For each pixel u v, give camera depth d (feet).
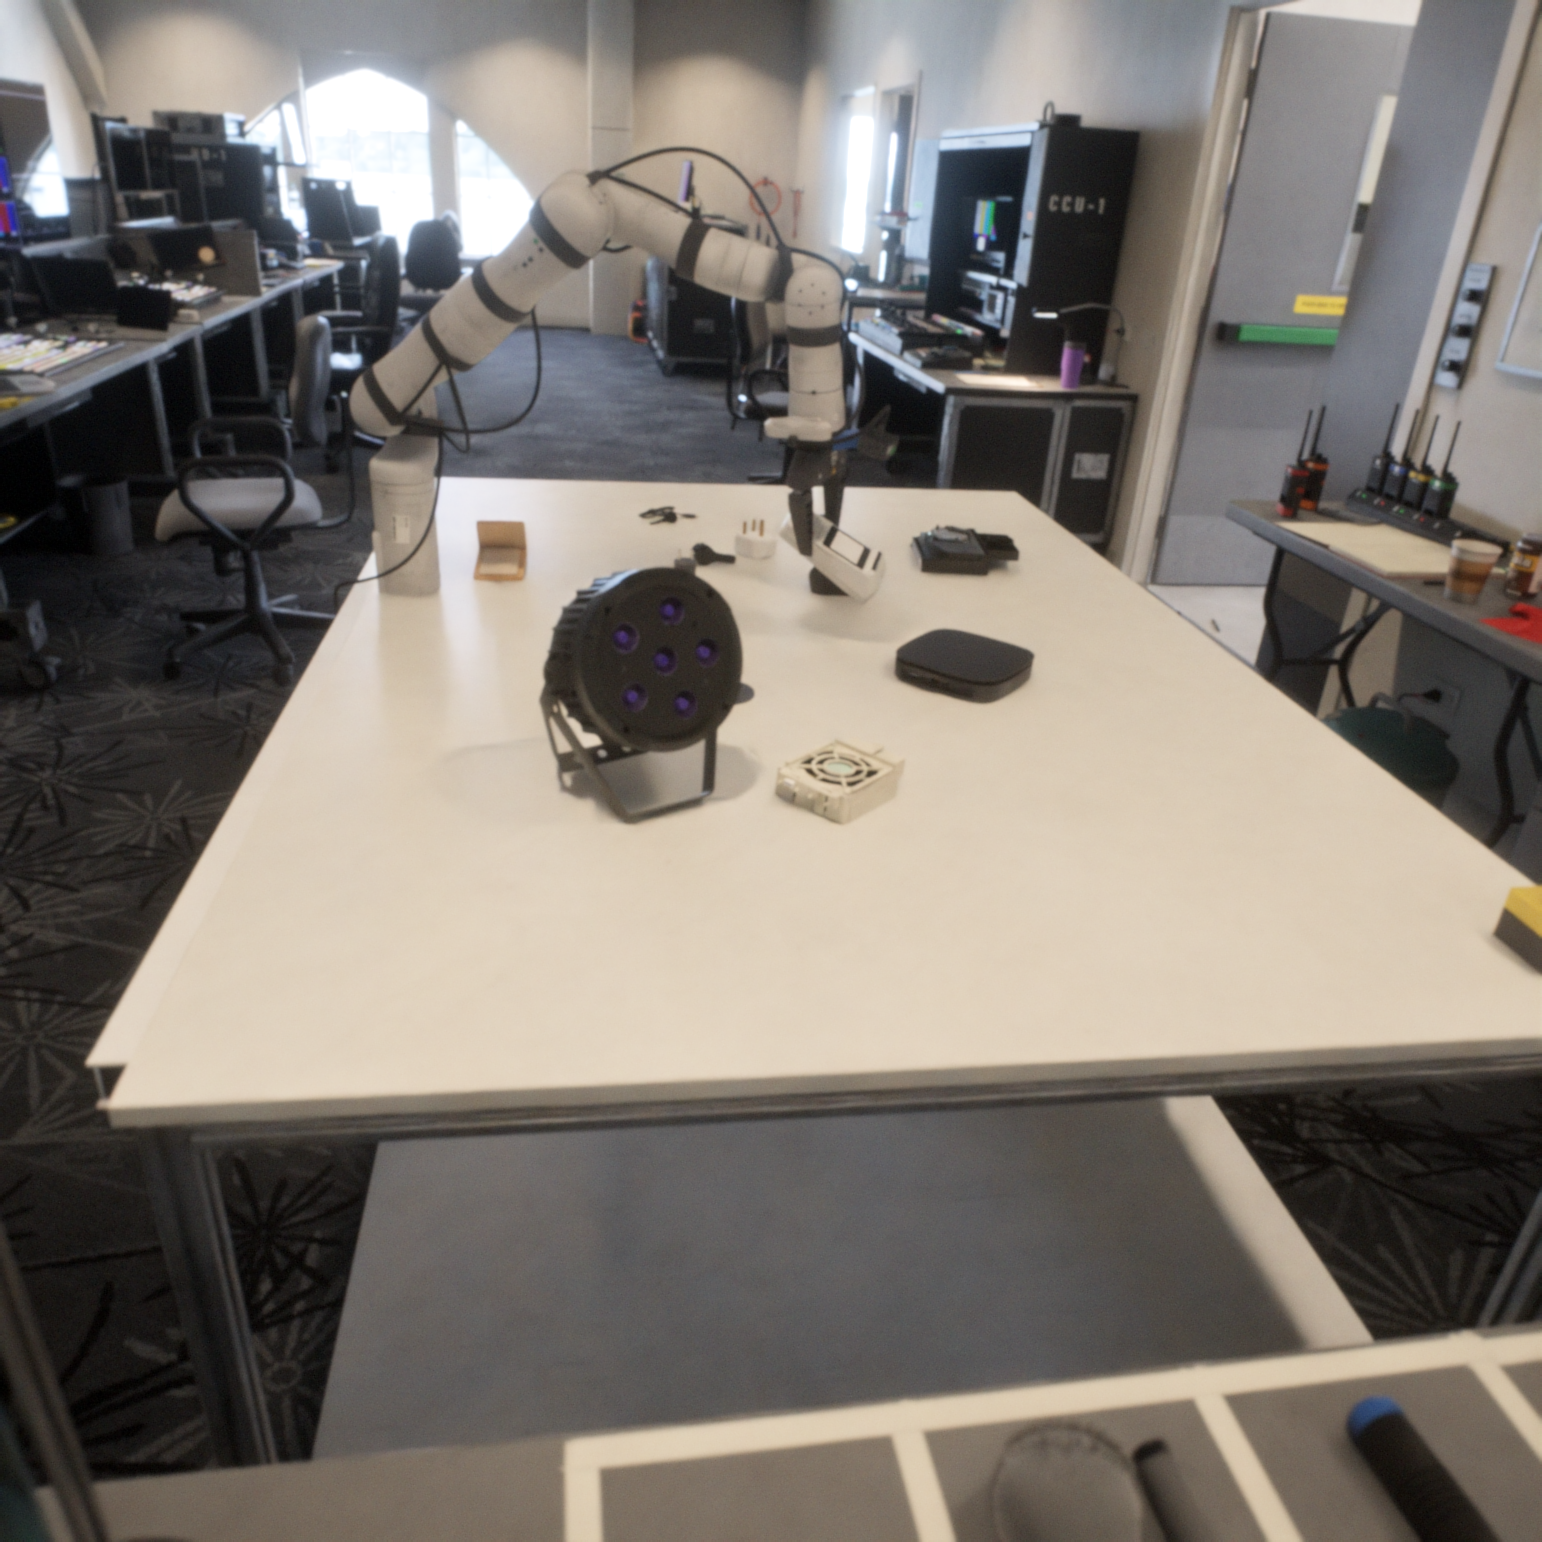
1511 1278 3.882
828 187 33.607
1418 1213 6.179
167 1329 5.159
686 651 3.895
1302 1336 4.577
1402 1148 6.609
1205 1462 2.343
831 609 6.127
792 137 37.790
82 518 14.503
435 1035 2.966
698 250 4.800
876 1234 4.917
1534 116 9.179
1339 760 4.784
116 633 12.474
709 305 29.675
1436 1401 2.491
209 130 26.354
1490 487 9.724
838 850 3.908
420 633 5.484
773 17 36.213
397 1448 3.976
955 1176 5.233
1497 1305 3.941
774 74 36.912
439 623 5.617
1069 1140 5.473
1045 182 15.378
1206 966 3.427
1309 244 14.405
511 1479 2.236
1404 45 13.546
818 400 5.043
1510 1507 2.289
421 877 3.617
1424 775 8.772
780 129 37.633
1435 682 10.363
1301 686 12.605
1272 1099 6.920
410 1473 2.235
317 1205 5.825
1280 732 5.009
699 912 3.532
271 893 3.492
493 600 5.957
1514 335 9.379
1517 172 9.360
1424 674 10.533
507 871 3.676
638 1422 4.111
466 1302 4.508
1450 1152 6.600
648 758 4.444
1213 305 14.560
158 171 24.943
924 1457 2.320
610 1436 2.322
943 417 20.818
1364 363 11.497
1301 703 12.575
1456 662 10.145
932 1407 2.417
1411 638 10.687
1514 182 9.393
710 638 3.944
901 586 6.552
